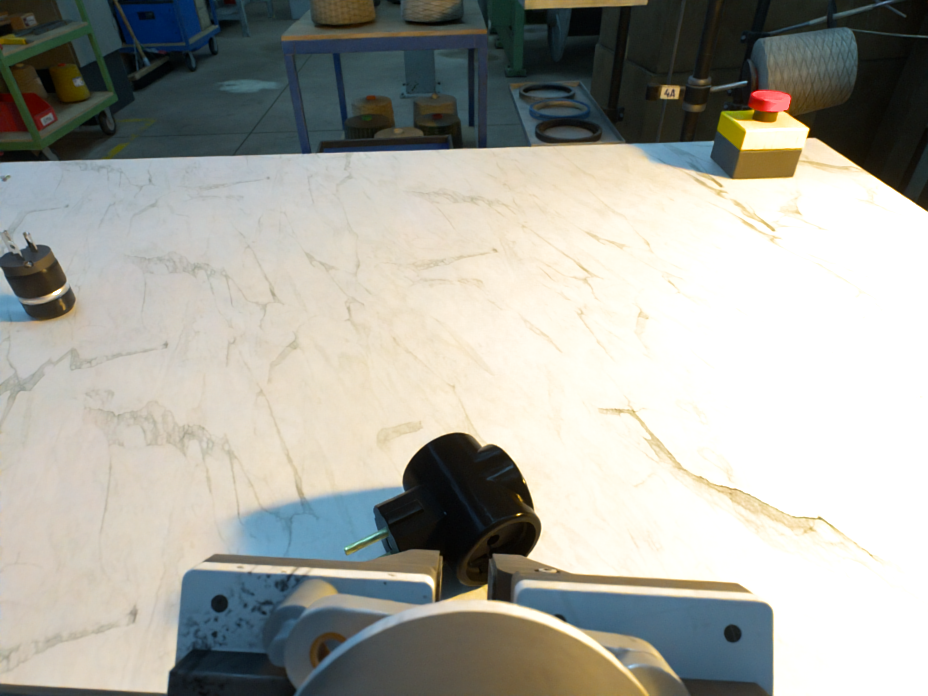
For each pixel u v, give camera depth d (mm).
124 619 270
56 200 654
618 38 1568
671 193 623
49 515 317
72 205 642
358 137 2038
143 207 633
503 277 498
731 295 467
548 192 634
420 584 99
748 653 97
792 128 615
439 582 153
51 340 444
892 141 1953
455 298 474
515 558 166
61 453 352
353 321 453
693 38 1720
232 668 92
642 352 413
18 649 260
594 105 1659
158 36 4102
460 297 475
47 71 3142
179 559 294
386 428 361
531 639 66
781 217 572
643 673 76
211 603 99
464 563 254
